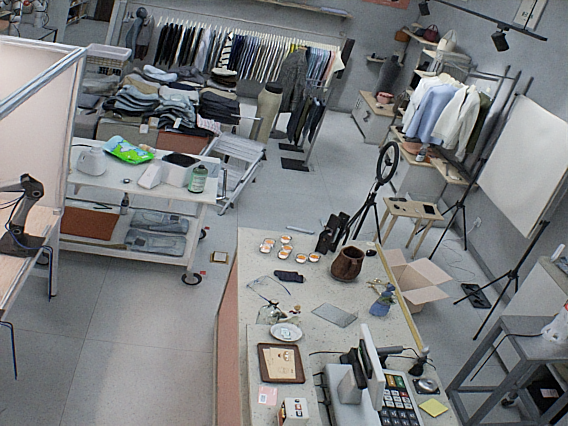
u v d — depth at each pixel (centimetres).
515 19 519.4
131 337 294.3
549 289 313.5
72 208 372.4
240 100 783.2
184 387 266.8
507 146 418.2
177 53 708.5
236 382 205.9
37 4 638.0
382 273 277.5
